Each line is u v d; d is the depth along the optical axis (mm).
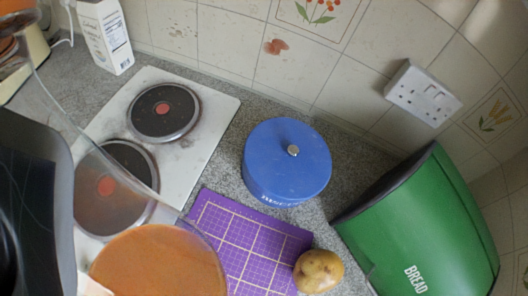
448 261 220
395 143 461
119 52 405
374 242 291
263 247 321
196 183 354
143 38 462
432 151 291
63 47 461
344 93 410
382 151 491
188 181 349
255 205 359
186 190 340
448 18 206
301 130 378
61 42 472
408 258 254
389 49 298
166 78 459
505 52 176
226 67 465
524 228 195
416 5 220
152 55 500
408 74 288
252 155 332
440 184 264
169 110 408
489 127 294
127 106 398
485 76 232
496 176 342
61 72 410
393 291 268
